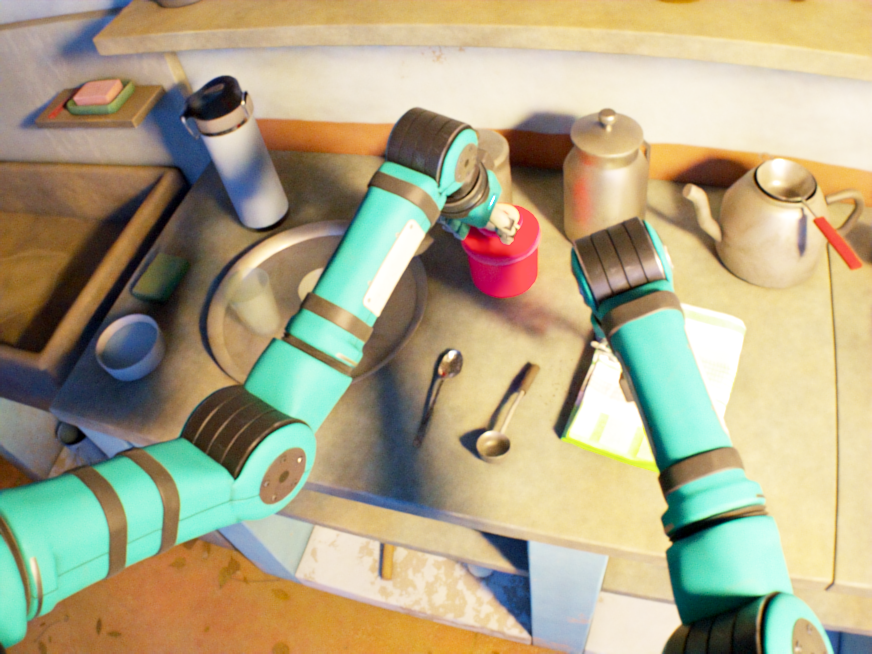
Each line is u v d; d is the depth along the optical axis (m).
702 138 0.942
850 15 0.597
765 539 0.389
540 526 0.744
